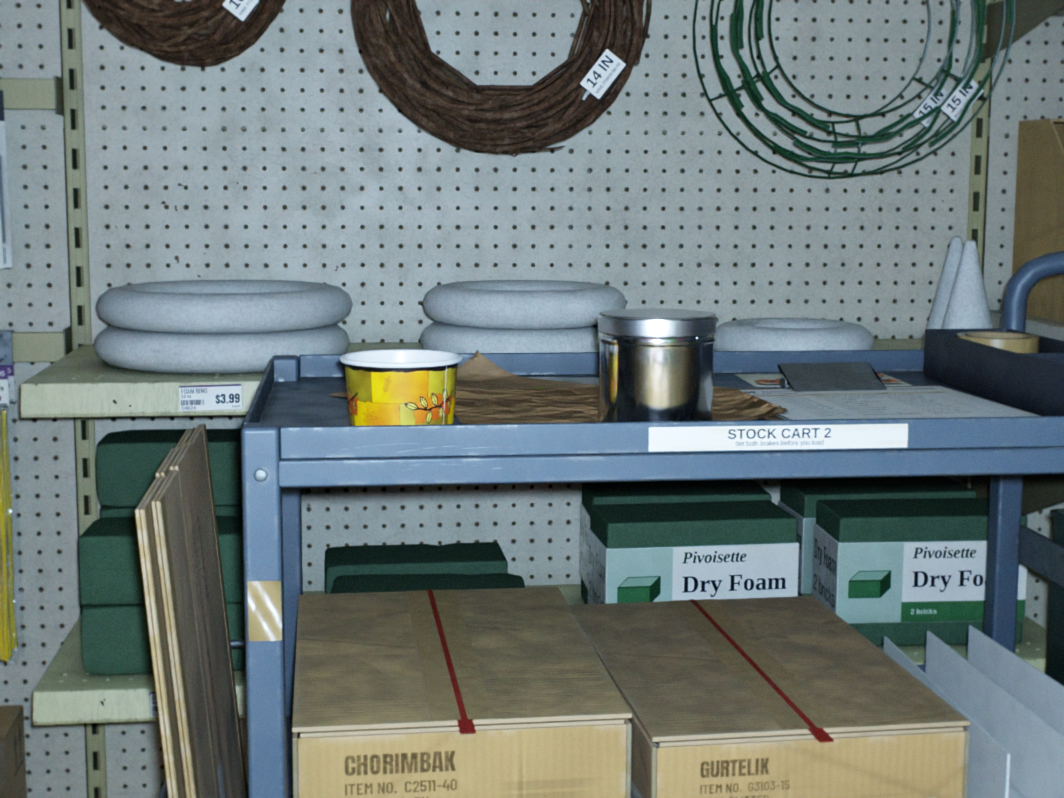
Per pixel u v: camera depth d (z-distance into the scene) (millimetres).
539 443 1165
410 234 2101
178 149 2049
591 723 1253
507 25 2079
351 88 2066
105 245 2055
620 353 1211
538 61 2091
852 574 1885
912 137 2013
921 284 2197
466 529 2165
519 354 1636
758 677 1405
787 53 2130
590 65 1804
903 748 1290
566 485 2225
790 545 1876
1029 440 1212
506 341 1817
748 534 1868
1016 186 2148
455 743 1240
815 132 2149
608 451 1173
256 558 1151
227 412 1699
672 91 2118
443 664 1379
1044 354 1494
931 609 1900
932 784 1298
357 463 1153
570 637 1464
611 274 2141
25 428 2074
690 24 2109
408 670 1363
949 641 1909
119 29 1751
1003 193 2245
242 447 1140
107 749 2145
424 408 1228
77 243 2073
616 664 1442
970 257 1880
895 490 2045
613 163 2121
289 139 2065
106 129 2035
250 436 1139
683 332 1199
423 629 1486
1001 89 2173
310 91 2060
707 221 2148
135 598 1772
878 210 2226
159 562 1210
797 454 1193
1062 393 1327
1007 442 1210
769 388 1526
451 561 1987
